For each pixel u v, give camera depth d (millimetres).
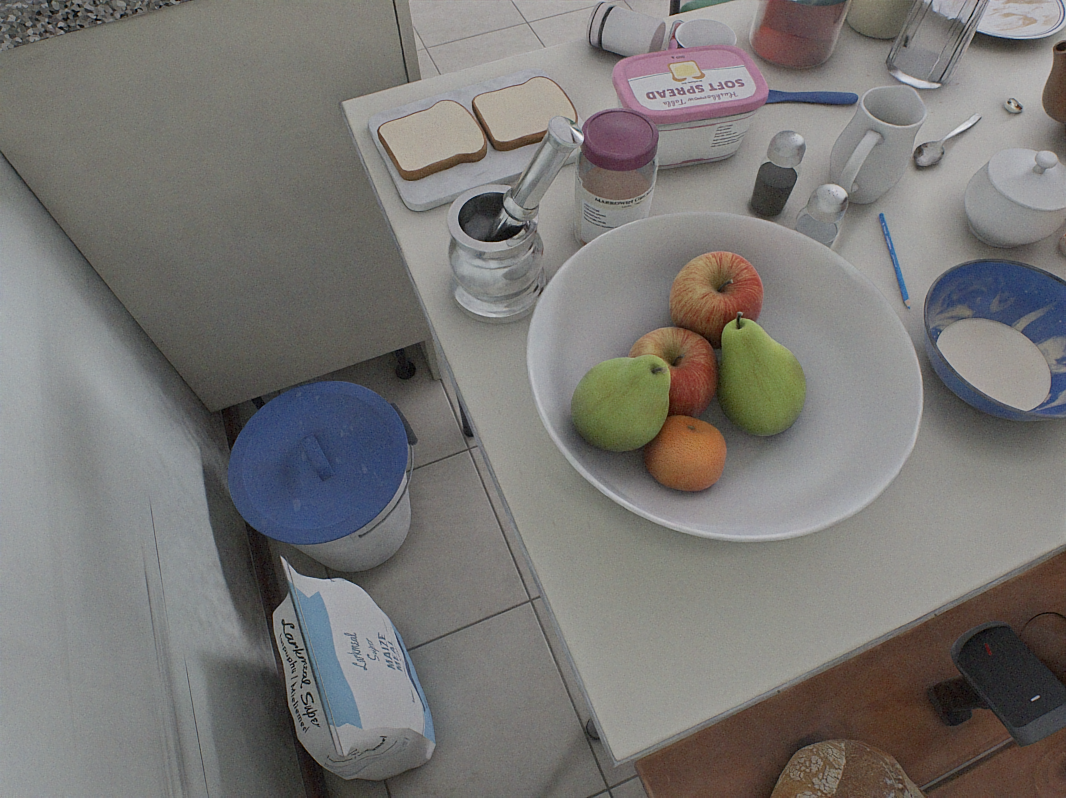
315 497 1087
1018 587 820
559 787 1121
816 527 451
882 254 691
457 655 1228
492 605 1271
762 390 528
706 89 702
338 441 1135
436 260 696
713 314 545
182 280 1034
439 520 1354
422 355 1545
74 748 540
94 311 911
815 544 544
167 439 1022
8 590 531
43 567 590
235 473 1107
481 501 1372
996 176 647
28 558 573
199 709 797
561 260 693
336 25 818
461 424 1458
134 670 682
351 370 1529
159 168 877
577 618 520
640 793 1115
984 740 739
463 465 1411
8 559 545
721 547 545
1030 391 596
